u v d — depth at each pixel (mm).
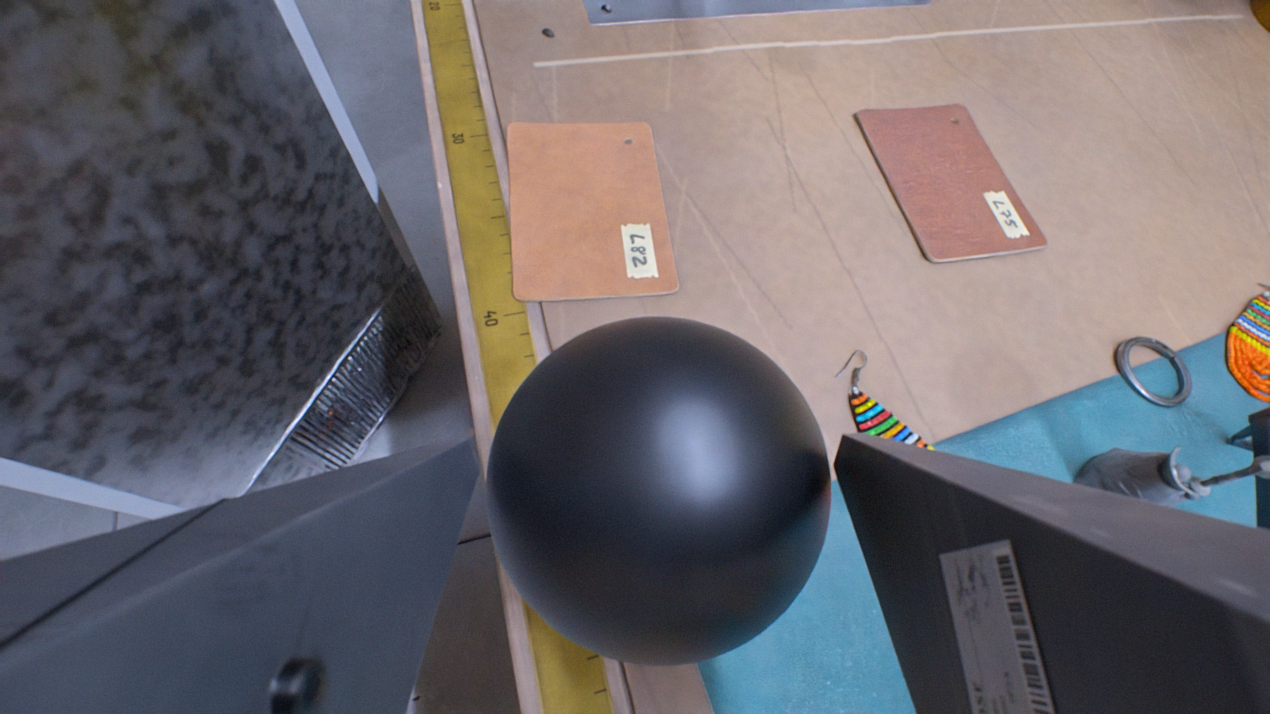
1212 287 280
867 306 247
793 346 234
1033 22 363
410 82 1430
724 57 308
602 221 247
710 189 265
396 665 85
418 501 95
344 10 1516
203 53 461
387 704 82
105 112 410
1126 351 250
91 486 520
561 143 264
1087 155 311
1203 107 347
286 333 694
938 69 328
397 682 85
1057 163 305
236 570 53
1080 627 53
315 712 65
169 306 525
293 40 538
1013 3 370
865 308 247
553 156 260
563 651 175
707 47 310
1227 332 266
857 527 112
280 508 67
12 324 406
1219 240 295
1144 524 56
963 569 73
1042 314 258
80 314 450
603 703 171
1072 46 357
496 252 235
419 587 94
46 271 414
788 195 270
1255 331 266
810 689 179
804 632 186
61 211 408
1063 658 55
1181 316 268
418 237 1234
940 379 236
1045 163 304
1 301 394
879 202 275
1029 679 60
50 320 430
